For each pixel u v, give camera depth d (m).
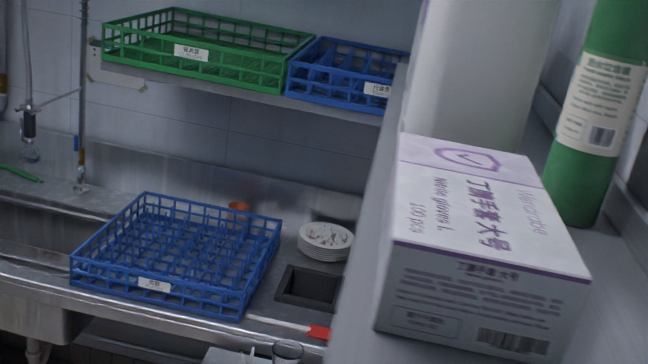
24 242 2.280
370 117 1.638
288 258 2.104
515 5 0.601
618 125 0.559
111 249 1.866
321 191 2.254
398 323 0.381
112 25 1.637
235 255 2.042
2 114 2.350
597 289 0.487
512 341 0.375
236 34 2.096
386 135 0.778
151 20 2.143
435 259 0.363
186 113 2.245
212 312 1.720
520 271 0.359
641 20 0.524
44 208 2.154
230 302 1.812
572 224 0.596
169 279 1.701
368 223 0.529
